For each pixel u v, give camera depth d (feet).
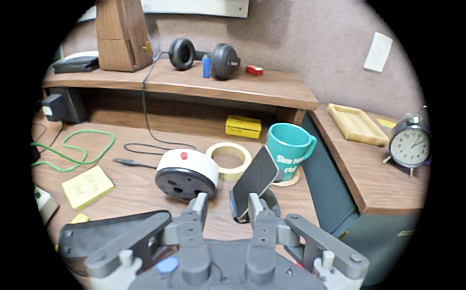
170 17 1.584
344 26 1.478
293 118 1.348
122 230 0.623
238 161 1.347
